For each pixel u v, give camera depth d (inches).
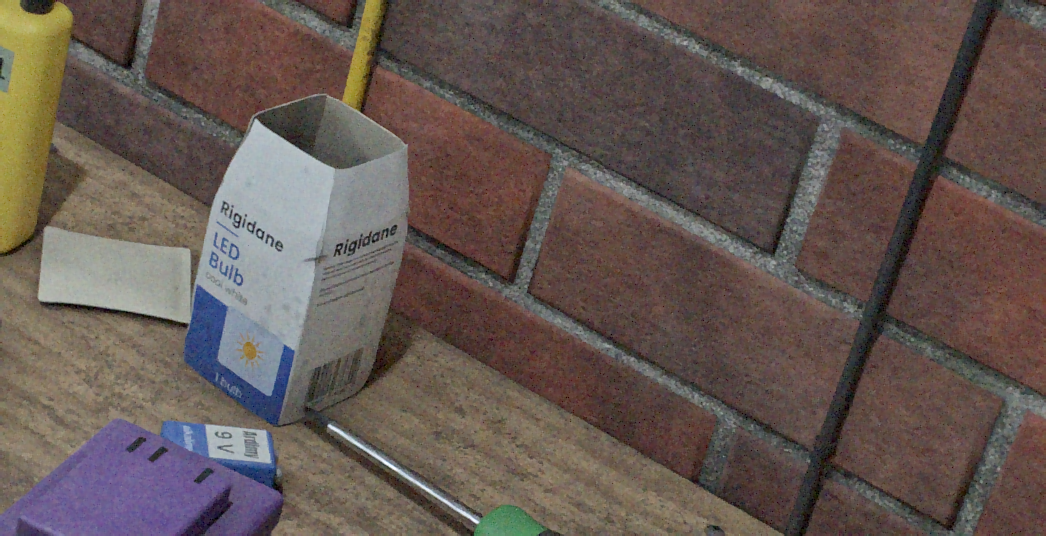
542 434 46.50
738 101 44.12
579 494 45.21
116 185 50.16
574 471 45.76
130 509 37.19
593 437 46.81
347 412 45.60
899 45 42.27
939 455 44.10
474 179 47.44
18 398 43.61
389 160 43.57
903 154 43.00
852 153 43.29
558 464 45.82
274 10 48.89
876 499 45.24
